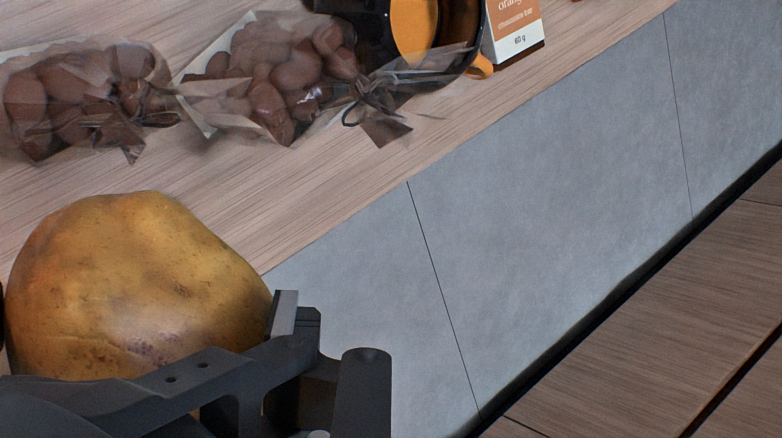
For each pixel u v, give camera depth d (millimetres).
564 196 2017
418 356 1801
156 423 165
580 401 1851
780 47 2544
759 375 1766
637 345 1958
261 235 554
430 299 1792
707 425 1689
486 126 669
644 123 2170
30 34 441
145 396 162
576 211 2057
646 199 2238
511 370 2009
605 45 746
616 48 2040
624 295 2238
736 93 2431
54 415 125
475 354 1916
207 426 192
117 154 483
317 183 575
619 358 1937
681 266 2176
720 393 1819
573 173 2022
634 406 1791
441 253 1788
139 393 163
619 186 2151
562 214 2024
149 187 499
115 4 467
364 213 1635
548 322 2066
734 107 2438
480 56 569
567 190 2020
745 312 1951
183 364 182
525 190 1923
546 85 706
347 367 197
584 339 2127
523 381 2046
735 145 2481
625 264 2231
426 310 1791
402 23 583
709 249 2205
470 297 1871
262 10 525
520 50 652
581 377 1917
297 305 246
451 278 1821
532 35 658
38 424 121
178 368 180
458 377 1894
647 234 2272
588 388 1880
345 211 595
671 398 1781
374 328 1706
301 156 563
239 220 542
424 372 1821
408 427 1821
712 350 1872
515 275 1955
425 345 1808
